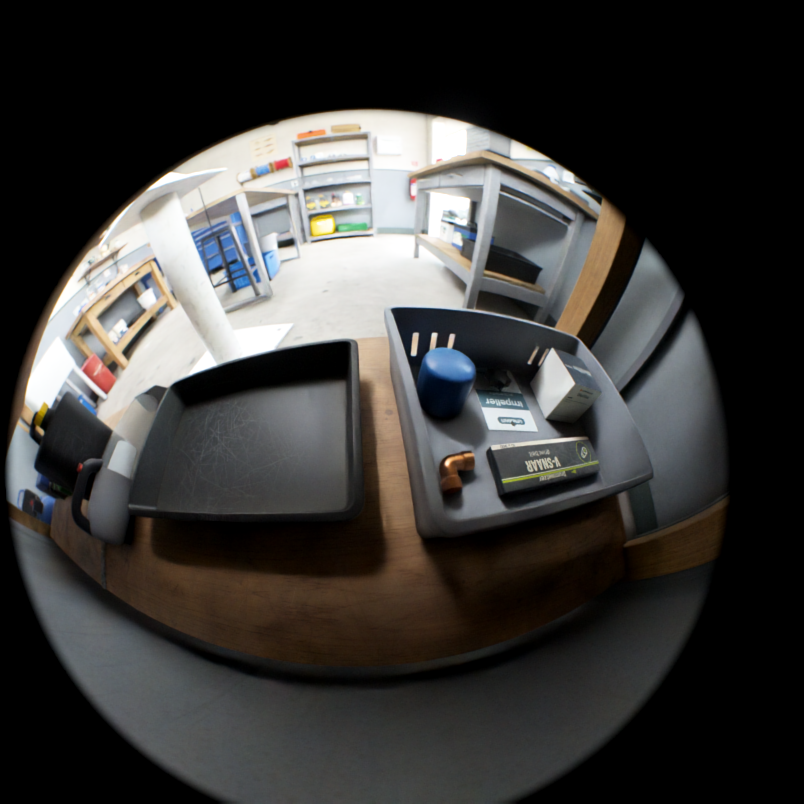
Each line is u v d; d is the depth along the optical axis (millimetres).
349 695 186
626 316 287
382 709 152
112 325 888
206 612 219
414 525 263
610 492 141
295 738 92
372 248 1500
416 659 198
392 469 292
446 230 859
